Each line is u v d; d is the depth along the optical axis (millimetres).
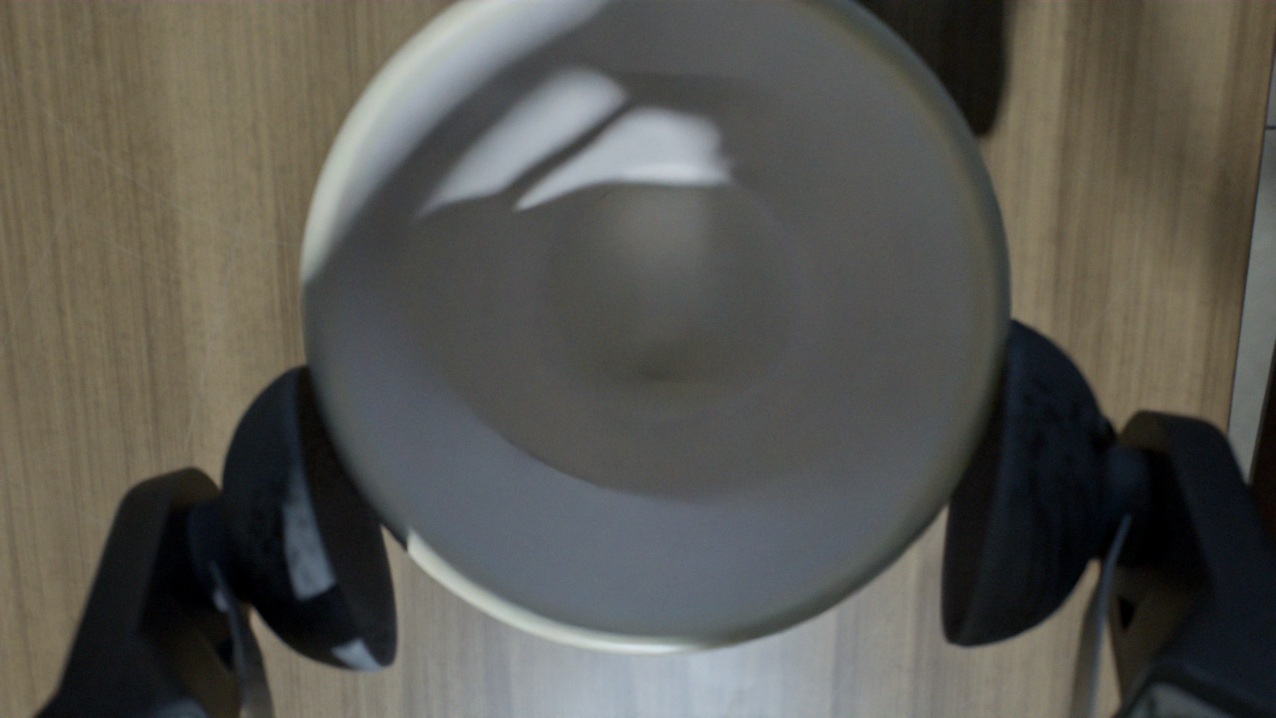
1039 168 152
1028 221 153
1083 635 69
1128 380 156
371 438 88
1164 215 150
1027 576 67
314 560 70
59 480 189
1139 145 149
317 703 190
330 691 189
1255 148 147
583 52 92
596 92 106
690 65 97
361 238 87
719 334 156
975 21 149
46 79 174
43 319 183
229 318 177
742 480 119
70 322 182
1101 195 151
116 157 175
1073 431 68
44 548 193
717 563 96
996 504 66
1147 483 73
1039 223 153
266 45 167
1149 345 154
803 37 78
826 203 116
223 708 76
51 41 172
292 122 168
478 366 121
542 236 146
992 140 152
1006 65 150
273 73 167
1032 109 150
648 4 81
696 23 84
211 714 63
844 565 81
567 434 135
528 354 143
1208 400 154
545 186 131
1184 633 55
